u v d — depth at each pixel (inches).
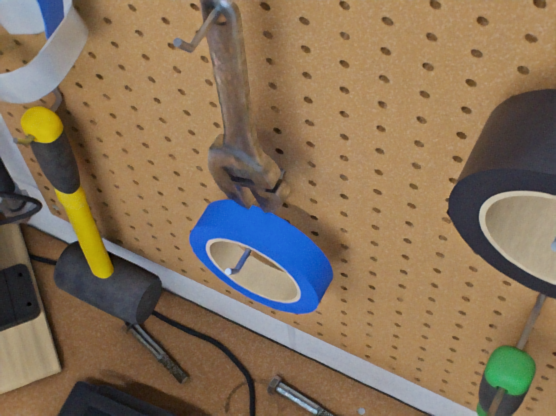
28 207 41.02
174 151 31.37
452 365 34.42
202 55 25.92
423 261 29.24
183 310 45.15
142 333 44.11
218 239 29.60
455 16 20.04
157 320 44.98
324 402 42.67
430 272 29.59
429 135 23.87
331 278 30.16
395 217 27.92
